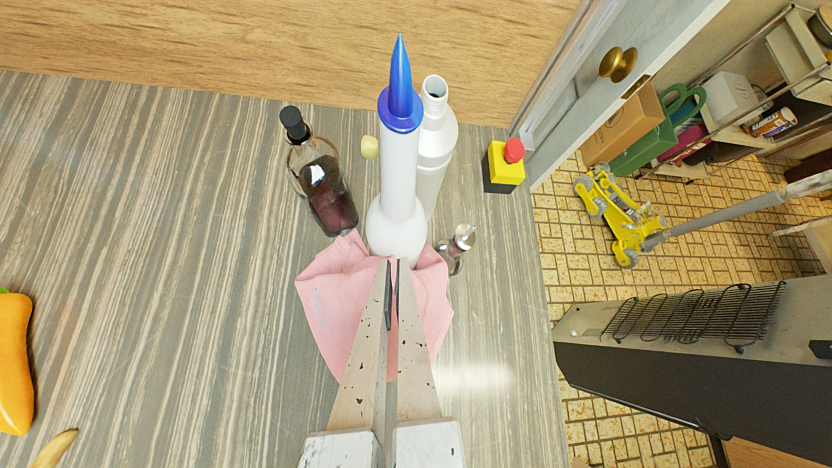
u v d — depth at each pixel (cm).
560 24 31.3
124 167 33.6
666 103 158.5
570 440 118.6
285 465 28.2
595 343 96.2
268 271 33.4
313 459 5.3
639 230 137.2
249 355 30.5
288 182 37.3
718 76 131.6
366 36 32.2
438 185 29.2
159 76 36.2
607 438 122.0
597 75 60.2
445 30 31.7
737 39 121.8
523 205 44.0
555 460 33.6
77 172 32.4
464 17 30.4
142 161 34.3
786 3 107.3
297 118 20.1
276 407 29.5
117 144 34.2
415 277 17.7
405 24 31.0
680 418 75.4
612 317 101.7
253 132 38.4
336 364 28.2
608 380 97.5
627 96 53.6
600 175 155.3
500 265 40.0
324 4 28.8
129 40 31.5
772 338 53.2
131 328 29.0
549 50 34.3
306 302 27.5
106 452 25.7
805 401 47.9
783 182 206.9
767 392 52.9
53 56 32.8
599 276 146.8
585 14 29.1
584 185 150.8
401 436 5.6
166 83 37.3
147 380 28.0
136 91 36.8
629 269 152.2
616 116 143.6
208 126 37.4
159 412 27.4
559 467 33.5
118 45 32.0
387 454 30.3
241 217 34.7
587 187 149.4
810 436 49.4
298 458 28.6
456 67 36.4
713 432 67.8
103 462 25.4
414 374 7.1
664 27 44.7
